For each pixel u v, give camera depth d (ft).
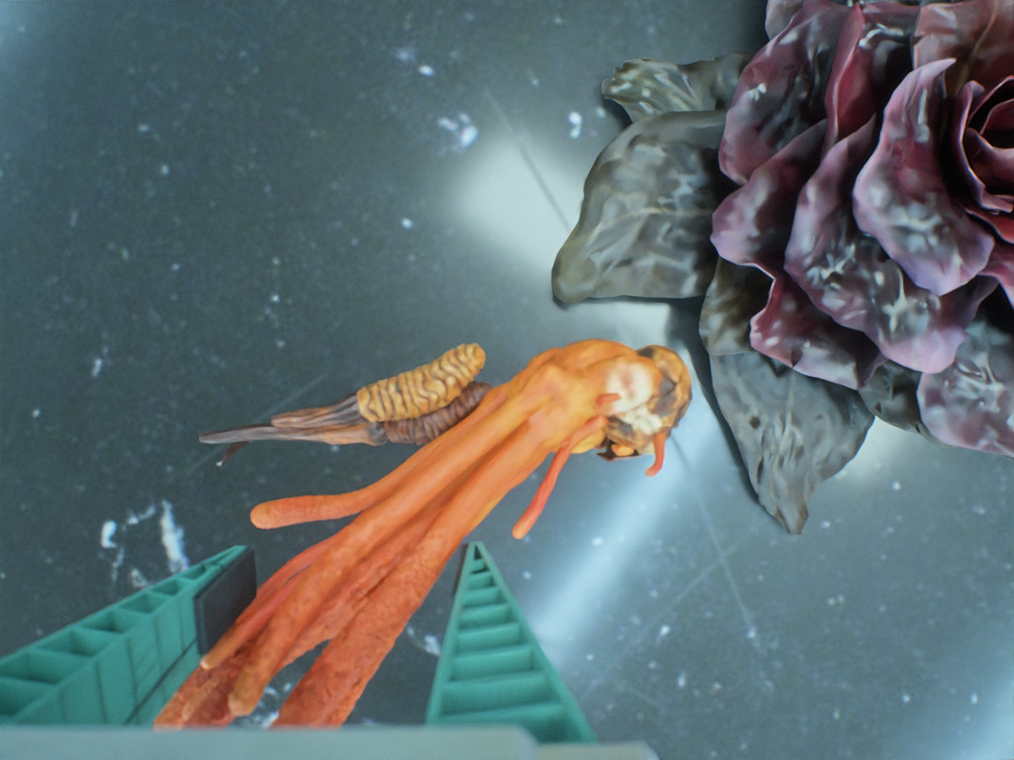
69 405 1.200
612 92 1.080
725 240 0.900
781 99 0.943
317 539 1.190
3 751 0.211
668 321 1.136
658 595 1.164
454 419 0.725
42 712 0.343
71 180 1.176
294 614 0.535
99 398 1.196
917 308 0.799
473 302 1.151
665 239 1.023
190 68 1.153
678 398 0.656
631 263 1.035
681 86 1.052
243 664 0.564
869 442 1.130
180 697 0.607
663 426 0.672
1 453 1.212
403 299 1.157
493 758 0.206
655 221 1.025
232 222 1.165
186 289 1.176
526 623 0.432
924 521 1.133
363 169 1.148
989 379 0.860
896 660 1.149
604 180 1.028
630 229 1.039
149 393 1.191
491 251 1.145
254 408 1.182
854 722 1.159
